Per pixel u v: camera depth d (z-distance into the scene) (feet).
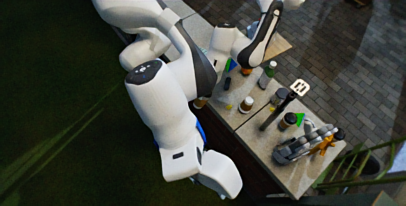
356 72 7.265
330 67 7.357
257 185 4.350
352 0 9.423
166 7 1.349
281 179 2.939
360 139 6.002
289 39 8.022
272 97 3.472
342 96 6.748
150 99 0.970
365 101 6.663
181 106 1.061
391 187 4.578
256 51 2.216
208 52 2.478
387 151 5.820
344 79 7.099
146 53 2.496
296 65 7.373
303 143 2.282
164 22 1.332
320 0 9.345
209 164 1.173
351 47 7.881
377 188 4.966
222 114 3.446
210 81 1.300
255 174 4.023
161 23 1.341
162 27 1.356
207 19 8.521
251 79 3.808
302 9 8.976
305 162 3.062
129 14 1.321
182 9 4.777
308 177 2.954
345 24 8.550
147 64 1.060
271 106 3.533
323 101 6.642
